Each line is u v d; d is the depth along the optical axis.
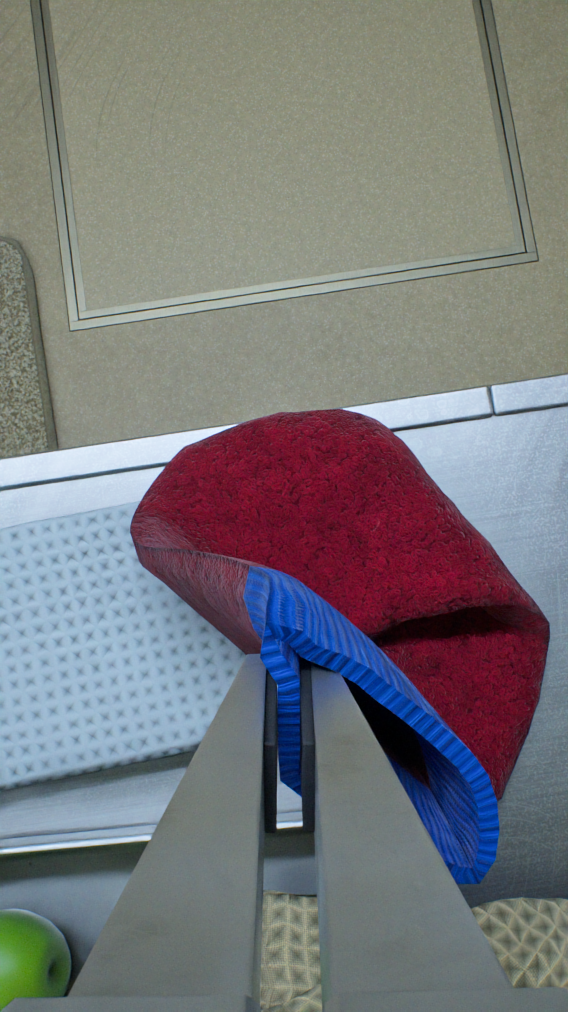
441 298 1.240
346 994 0.097
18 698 0.334
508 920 0.294
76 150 1.276
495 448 0.355
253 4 1.295
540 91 1.271
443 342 1.233
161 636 0.338
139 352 1.241
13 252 1.254
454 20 1.286
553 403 0.354
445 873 0.122
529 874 0.336
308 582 0.325
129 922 0.113
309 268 1.249
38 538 0.339
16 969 0.299
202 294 1.248
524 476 0.353
